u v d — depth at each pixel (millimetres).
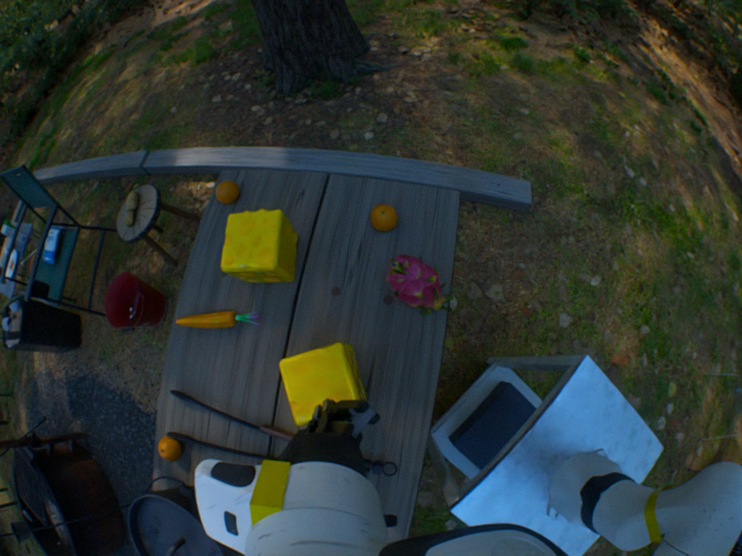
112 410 1187
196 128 1640
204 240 556
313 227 559
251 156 1432
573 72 1697
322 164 1393
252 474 152
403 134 1529
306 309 513
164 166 1471
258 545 104
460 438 917
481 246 1350
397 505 422
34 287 757
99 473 1045
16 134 2229
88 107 1958
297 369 391
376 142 1519
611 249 1325
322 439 210
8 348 790
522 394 945
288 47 1369
